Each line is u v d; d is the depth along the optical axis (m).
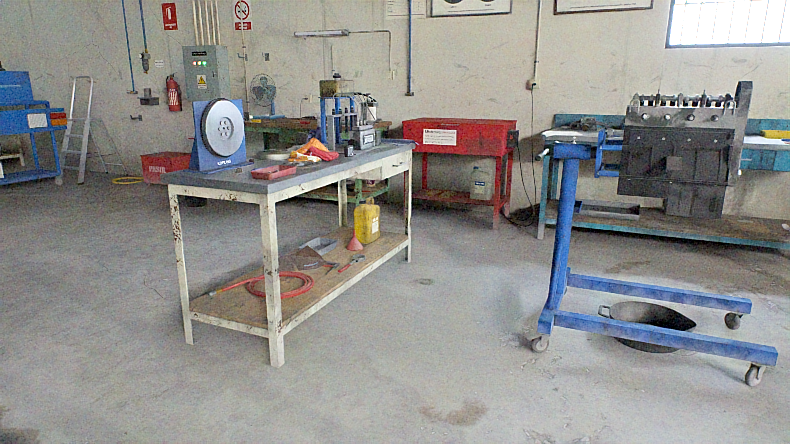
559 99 4.574
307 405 2.077
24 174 6.113
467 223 4.693
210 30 5.945
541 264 3.655
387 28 5.070
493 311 2.917
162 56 6.331
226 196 2.234
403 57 5.073
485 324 2.762
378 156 3.011
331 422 1.975
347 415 2.016
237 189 2.174
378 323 2.774
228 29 5.840
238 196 2.207
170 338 2.614
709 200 2.270
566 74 4.502
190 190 2.313
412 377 2.272
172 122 6.517
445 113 5.031
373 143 3.190
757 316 2.855
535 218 4.860
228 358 2.427
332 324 2.763
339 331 2.686
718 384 2.220
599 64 4.378
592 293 3.161
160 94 6.490
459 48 4.829
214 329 2.708
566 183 2.572
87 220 4.795
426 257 3.799
